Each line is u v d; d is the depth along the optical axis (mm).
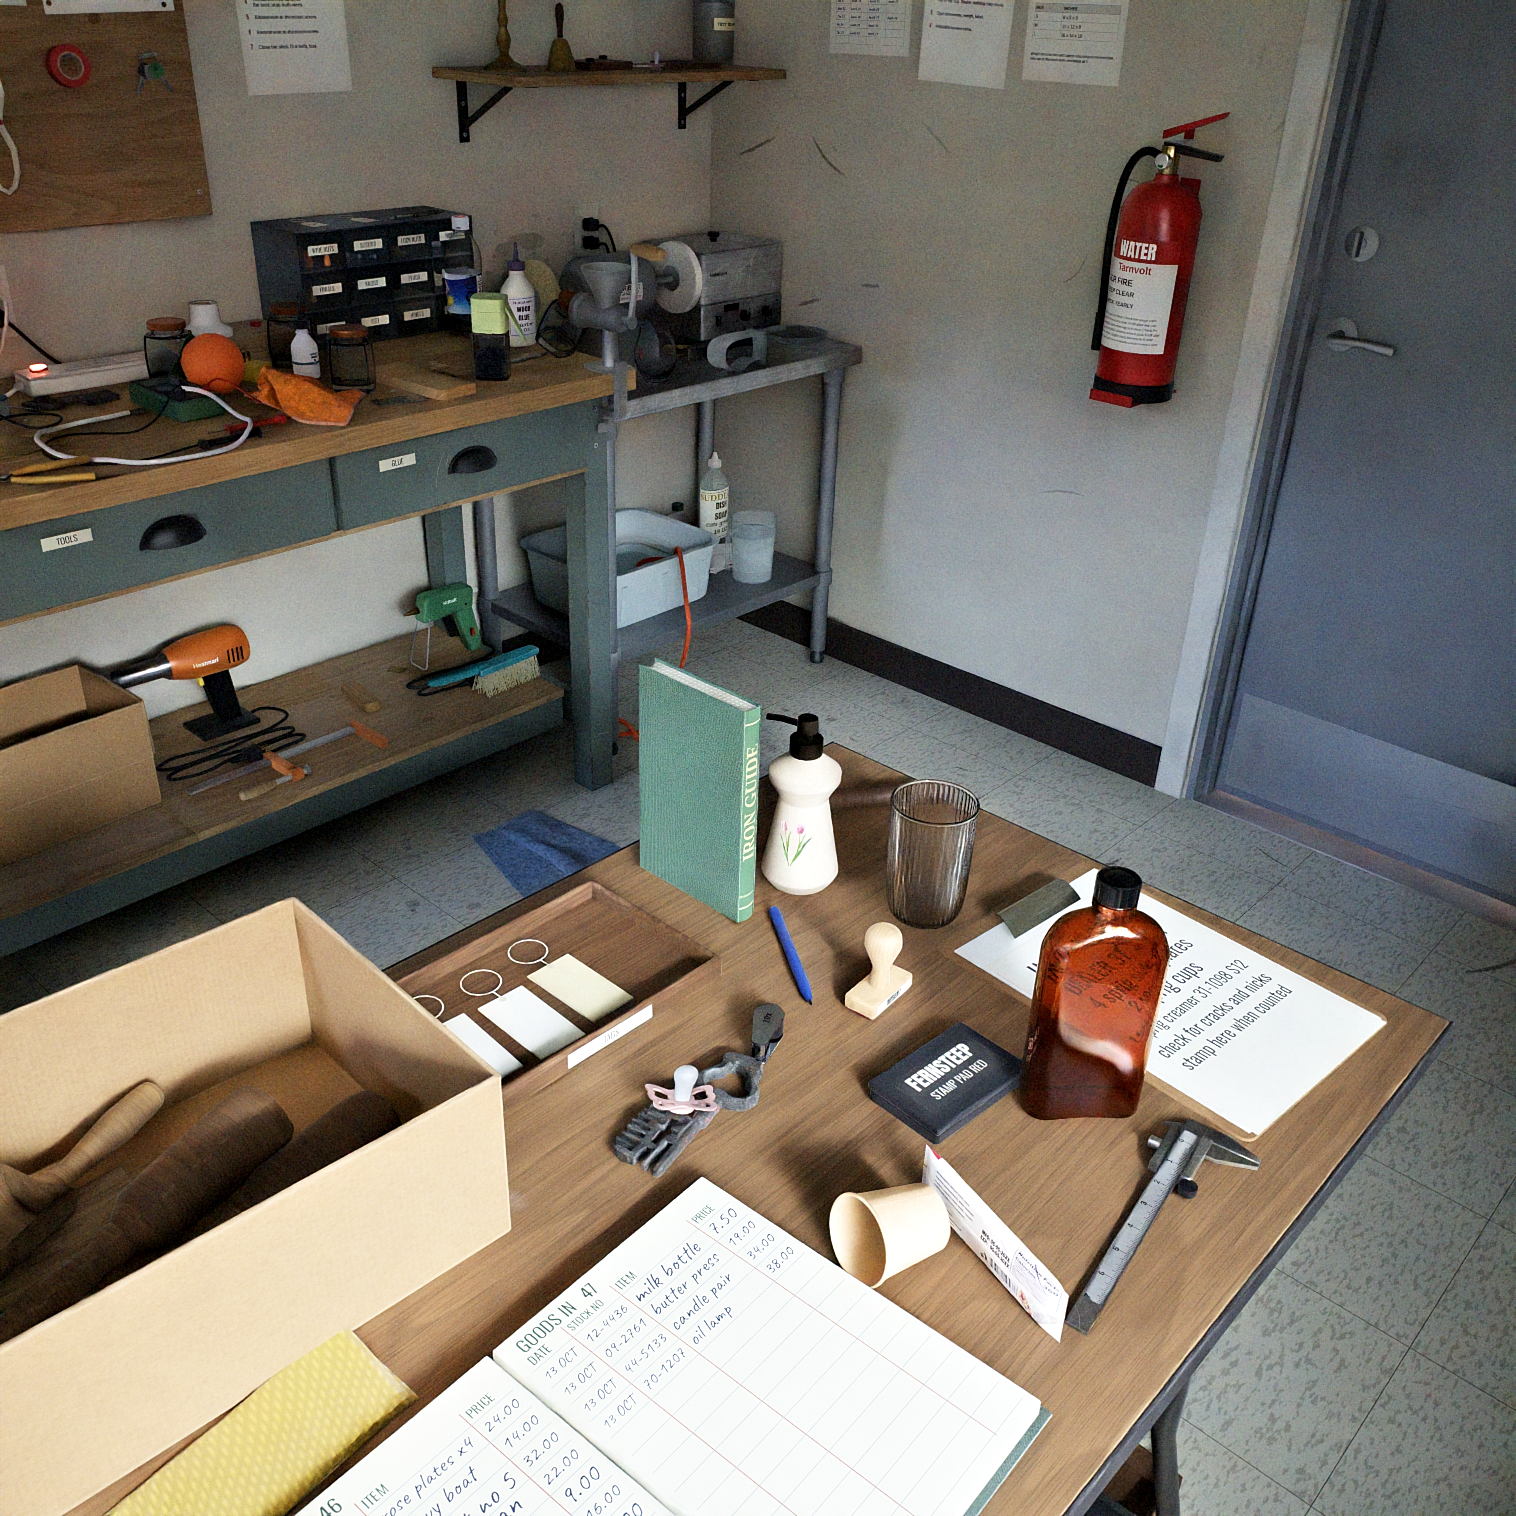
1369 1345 1858
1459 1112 2254
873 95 3038
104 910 2362
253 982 1075
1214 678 2951
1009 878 1385
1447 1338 1872
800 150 3216
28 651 2603
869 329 3253
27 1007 952
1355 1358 1839
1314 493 2752
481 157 2939
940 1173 985
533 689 2962
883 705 3441
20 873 2309
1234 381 2694
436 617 2999
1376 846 2910
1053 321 2927
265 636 2960
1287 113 2469
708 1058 1140
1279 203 2529
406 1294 924
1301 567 2819
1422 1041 1190
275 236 2566
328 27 2606
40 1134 994
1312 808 2978
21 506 1890
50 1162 1009
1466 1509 1661
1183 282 2601
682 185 3367
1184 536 2889
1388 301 2543
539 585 3247
